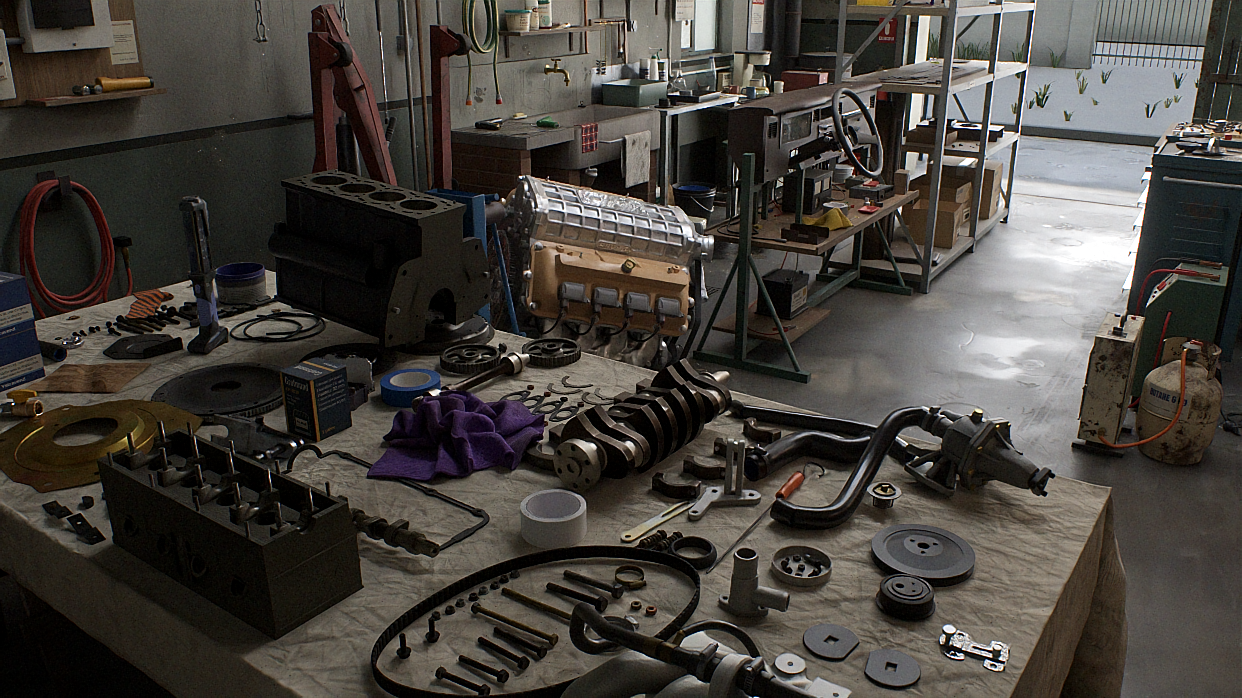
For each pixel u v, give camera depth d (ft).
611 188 19.643
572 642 3.863
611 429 5.381
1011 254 19.815
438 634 4.138
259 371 6.829
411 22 15.334
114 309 8.282
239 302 8.372
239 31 12.777
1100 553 5.397
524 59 17.853
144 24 11.651
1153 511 10.183
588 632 4.196
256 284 8.409
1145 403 11.268
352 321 7.086
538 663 4.003
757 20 25.455
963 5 16.913
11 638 8.138
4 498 5.229
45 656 7.264
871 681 3.897
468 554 4.765
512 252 12.552
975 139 20.612
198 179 12.685
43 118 10.855
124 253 11.841
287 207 7.259
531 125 16.752
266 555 3.998
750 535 4.934
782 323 14.605
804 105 13.192
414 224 6.640
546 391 6.650
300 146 13.978
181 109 12.288
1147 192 12.949
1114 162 30.135
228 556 4.168
